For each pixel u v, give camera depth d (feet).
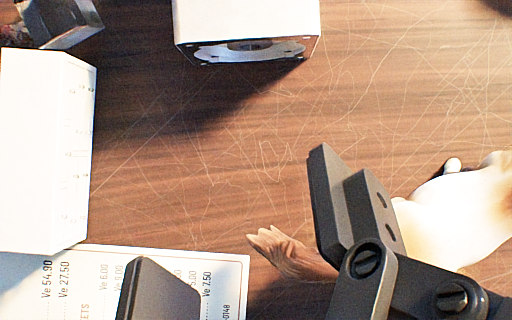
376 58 1.324
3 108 1.106
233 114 1.331
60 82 1.105
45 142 1.107
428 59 1.322
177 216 1.338
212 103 1.331
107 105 1.334
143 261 0.613
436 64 1.322
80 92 1.217
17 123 1.107
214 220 1.337
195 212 1.337
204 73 1.329
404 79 1.324
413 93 1.324
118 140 1.336
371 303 0.382
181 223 1.338
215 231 1.337
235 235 1.337
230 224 1.337
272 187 1.333
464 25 1.319
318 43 1.325
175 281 0.641
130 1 1.328
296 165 1.332
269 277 1.338
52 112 1.105
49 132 1.106
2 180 1.110
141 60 1.331
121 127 1.335
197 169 1.335
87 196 1.314
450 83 1.323
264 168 1.333
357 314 0.384
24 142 1.107
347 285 0.406
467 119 1.324
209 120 1.332
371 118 1.327
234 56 1.285
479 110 1.323
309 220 1.334
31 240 1.112
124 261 1.335
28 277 1.339
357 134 1.328
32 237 1.111
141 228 1.340
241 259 1.332
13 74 1.105
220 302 1.335
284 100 1.329
